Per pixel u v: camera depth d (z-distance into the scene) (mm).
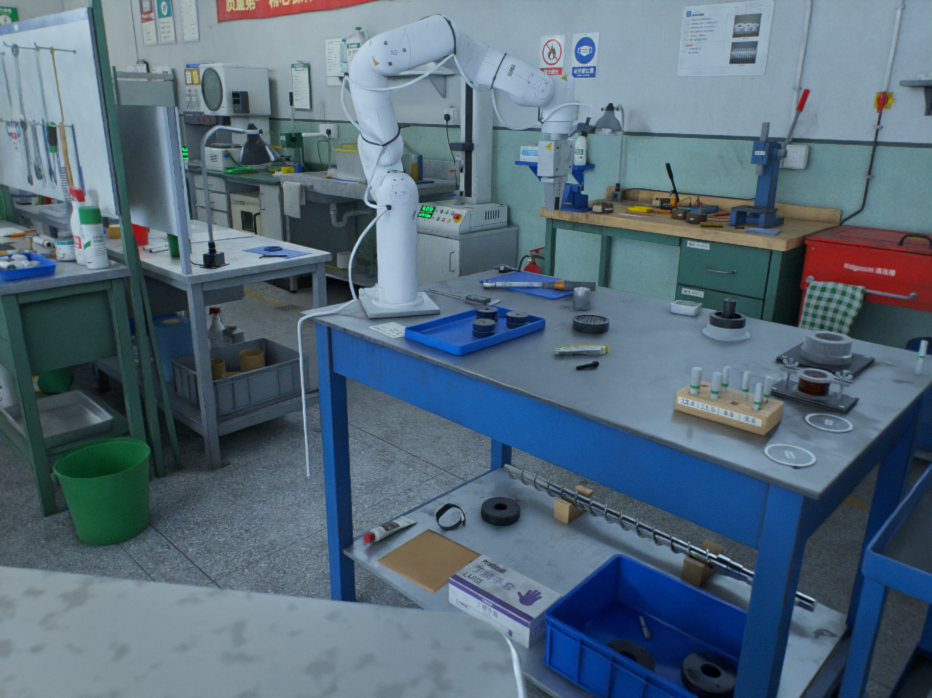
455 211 4182
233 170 5557
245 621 522
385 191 1642
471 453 2897
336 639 506
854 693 969
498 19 4200
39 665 479
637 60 3656
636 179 3808
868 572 914
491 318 1636
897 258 2614
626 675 1382
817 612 1699
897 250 2606
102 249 2361
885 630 1941
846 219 3130
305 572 2153
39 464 2365
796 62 3144
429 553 1904
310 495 2574
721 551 1835
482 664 485
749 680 1113
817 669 1527
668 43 3524
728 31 3309
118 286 2416
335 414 1792
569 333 1595
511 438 1374
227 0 6068
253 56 6030
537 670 1515
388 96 1602
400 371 1568
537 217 4323
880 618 936
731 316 1574
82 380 3603
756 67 3259
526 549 1927
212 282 2559
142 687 463
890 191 3003
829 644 1598
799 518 999
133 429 2568
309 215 5308
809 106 3147
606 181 3937
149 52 7303
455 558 1885
